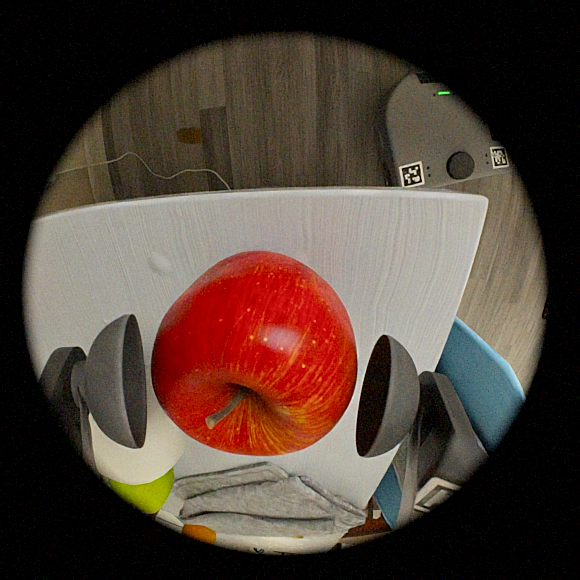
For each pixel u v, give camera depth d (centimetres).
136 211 11.0
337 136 68.1
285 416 6.1
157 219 11.1
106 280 13.5
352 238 10.1
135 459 9.9
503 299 82.8
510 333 89.0
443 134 50.5
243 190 11.5
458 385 20.9
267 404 6.7
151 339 15.3
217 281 6.7
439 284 10.4
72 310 15.5
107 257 12.7
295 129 69.0
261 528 25.0
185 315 6.1
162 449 11.0
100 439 9.5
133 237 11.8
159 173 81.5
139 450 10.1
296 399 5.6
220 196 10.2
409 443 5.9
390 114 50.8
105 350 5.1
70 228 12.1
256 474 22.0
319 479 21.4
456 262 9.8
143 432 6.7
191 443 21.8
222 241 11.1
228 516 24.5
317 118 66.5
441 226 9.2
